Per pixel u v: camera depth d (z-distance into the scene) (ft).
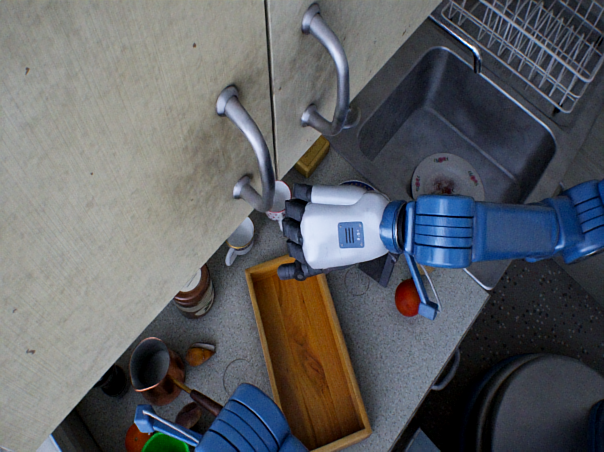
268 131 1.374
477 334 5.920
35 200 0.847
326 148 3.452
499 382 4.995
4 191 0.782
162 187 1.122
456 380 5.710
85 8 0.726
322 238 2.384
